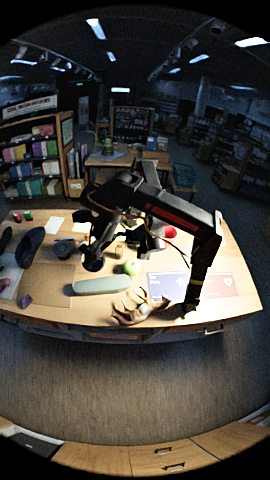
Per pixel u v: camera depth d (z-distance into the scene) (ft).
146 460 1.064
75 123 26.258
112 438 2.028
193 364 3.812
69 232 2.905
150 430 2.306
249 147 8.317
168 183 10.587
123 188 1.076
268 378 3.046
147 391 3.230
